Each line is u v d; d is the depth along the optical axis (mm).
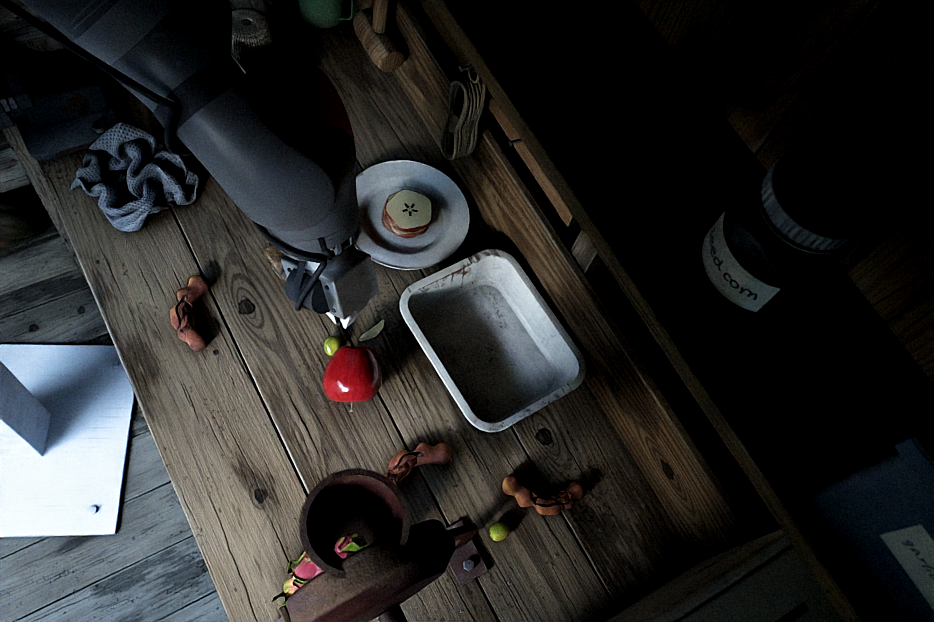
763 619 769
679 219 664
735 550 916
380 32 1225
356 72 1336
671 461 1027
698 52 724
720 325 626
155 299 1107
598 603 1029
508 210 1160
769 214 537
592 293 1052
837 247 533
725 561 863
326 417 1075
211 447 1033
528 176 1237
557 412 1133
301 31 1355
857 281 750
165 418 1039
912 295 702
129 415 1883
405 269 1171
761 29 714
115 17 701
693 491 1008
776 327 634
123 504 1808
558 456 1105
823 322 643
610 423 1139
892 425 613
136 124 1163
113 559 1756
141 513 1806
